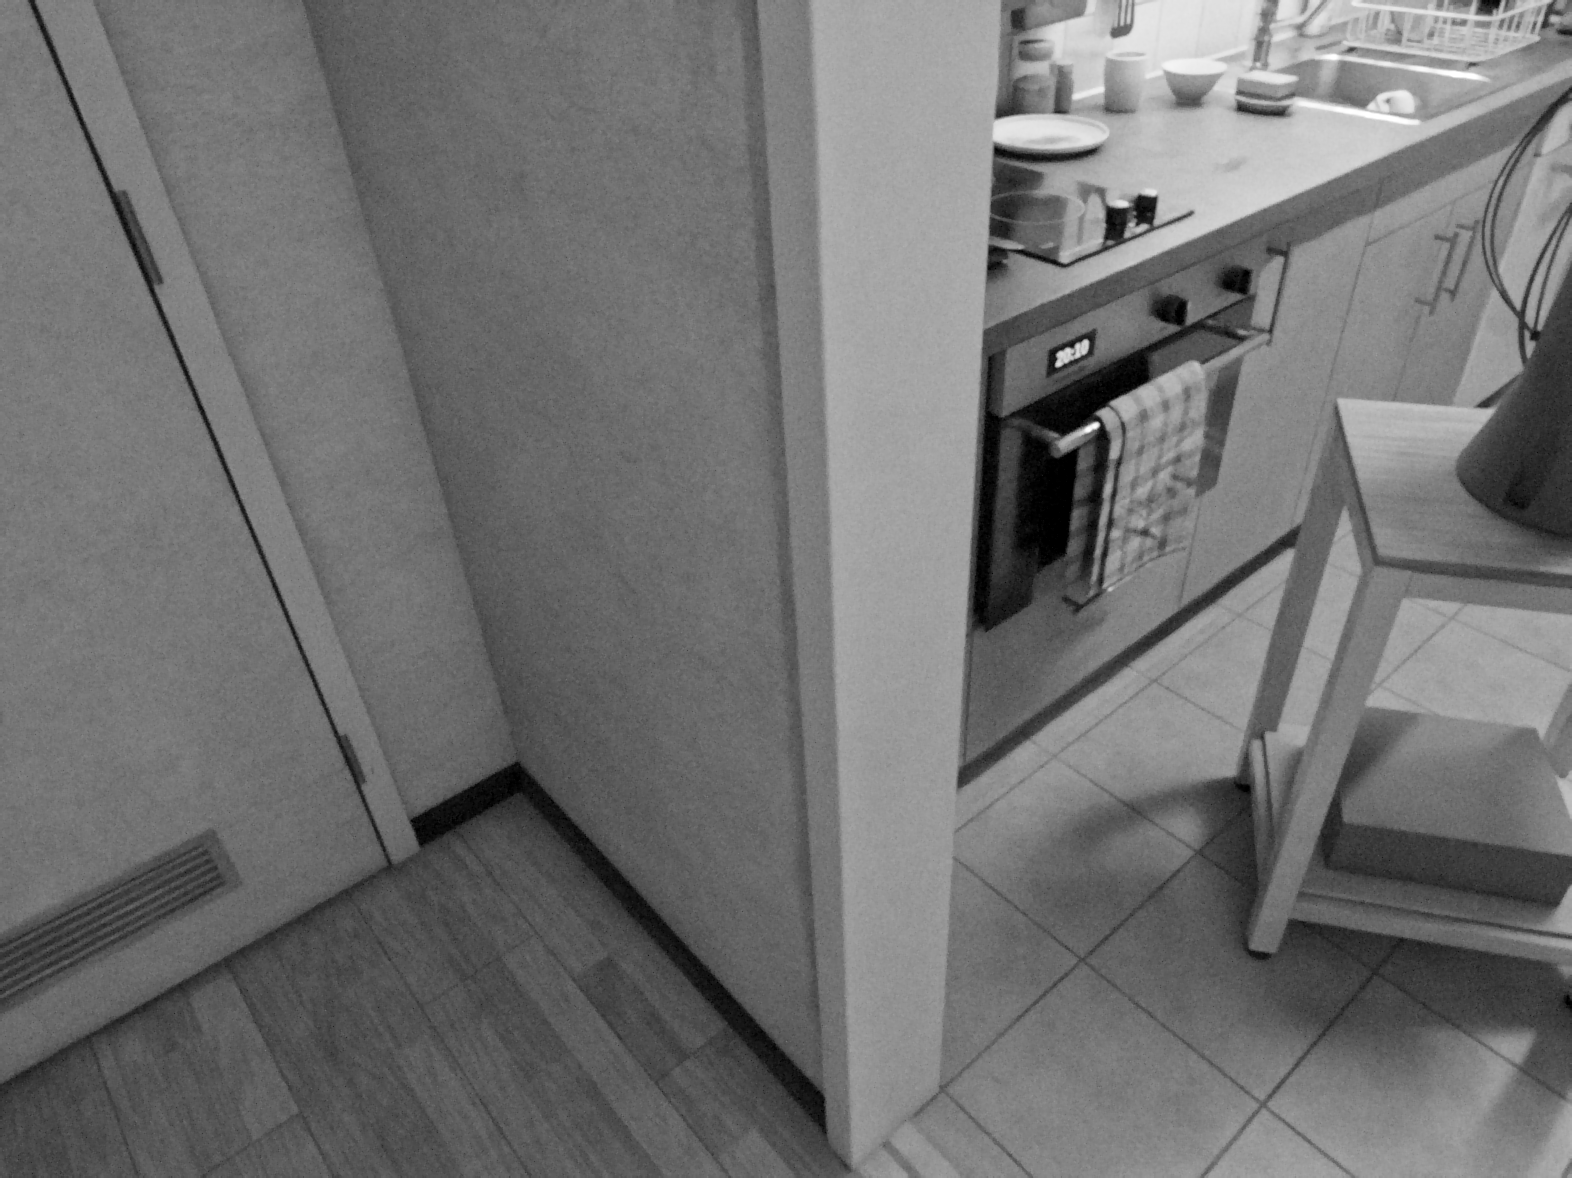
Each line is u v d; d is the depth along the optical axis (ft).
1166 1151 4.618
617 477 3.640
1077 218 5.074
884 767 3.323
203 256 4.152
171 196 4.000
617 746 4.829
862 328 2.433
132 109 3.758
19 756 4.443
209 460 4.426
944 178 2.397
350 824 5.675
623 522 3.757
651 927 5.471
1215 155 5.864
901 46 2.160
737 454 2.979
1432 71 7.213
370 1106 4.902
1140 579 6.340
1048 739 6.594
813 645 2.965
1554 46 7.727
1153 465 5.120
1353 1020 5.063
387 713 5.605
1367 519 4.108
